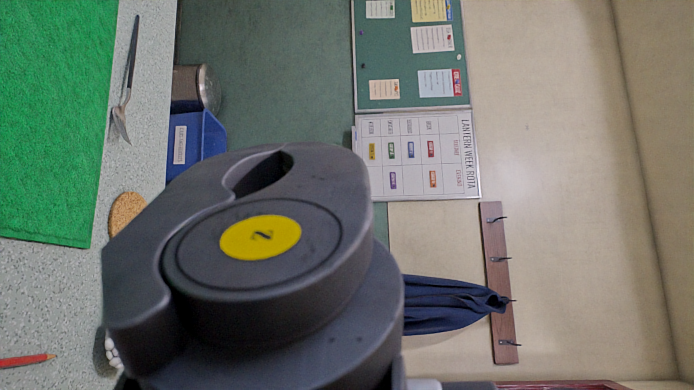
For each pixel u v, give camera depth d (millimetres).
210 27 2086
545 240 1782
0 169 335
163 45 637
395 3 2046
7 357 339
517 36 1988
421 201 1845
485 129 1899
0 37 339
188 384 70
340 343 76
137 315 67
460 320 1672
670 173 1653
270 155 152
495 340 1690
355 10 2049
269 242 85
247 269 77
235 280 75
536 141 1875
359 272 88
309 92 1983
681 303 1620
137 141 552
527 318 1719
